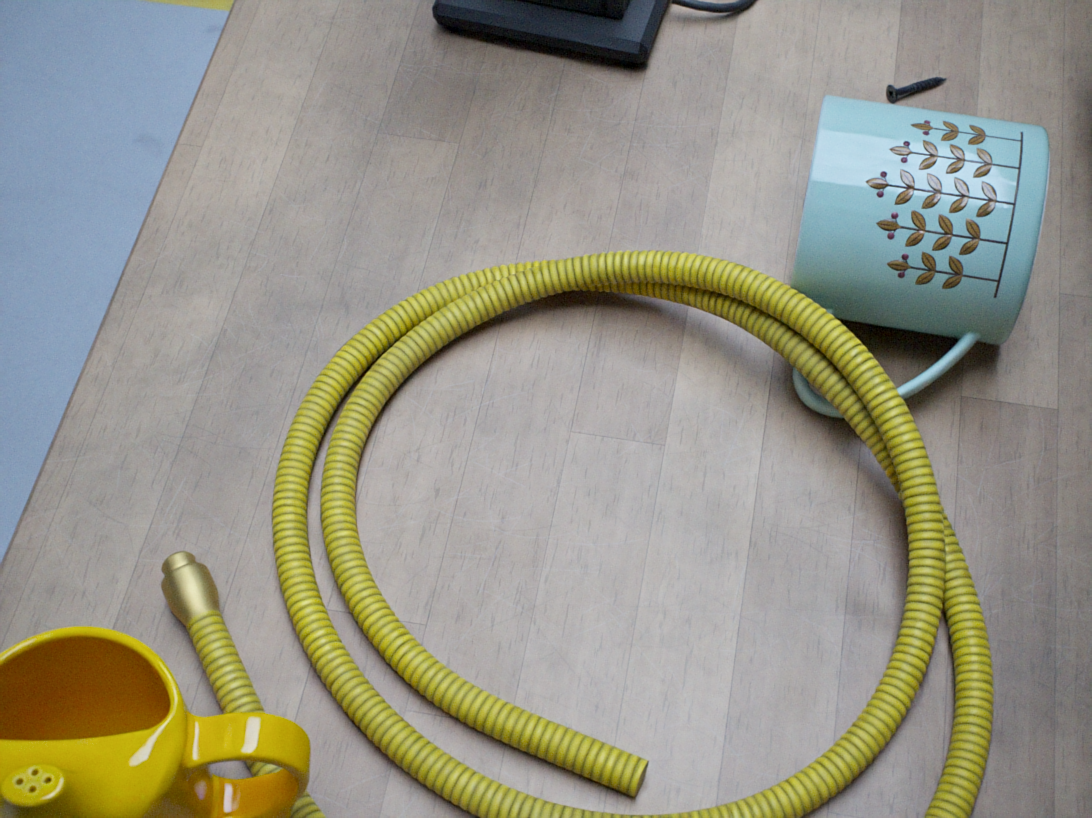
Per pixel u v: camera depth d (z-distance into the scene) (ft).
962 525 2.255
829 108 2.281
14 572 2.226
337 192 2.597
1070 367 2.399
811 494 2.283
